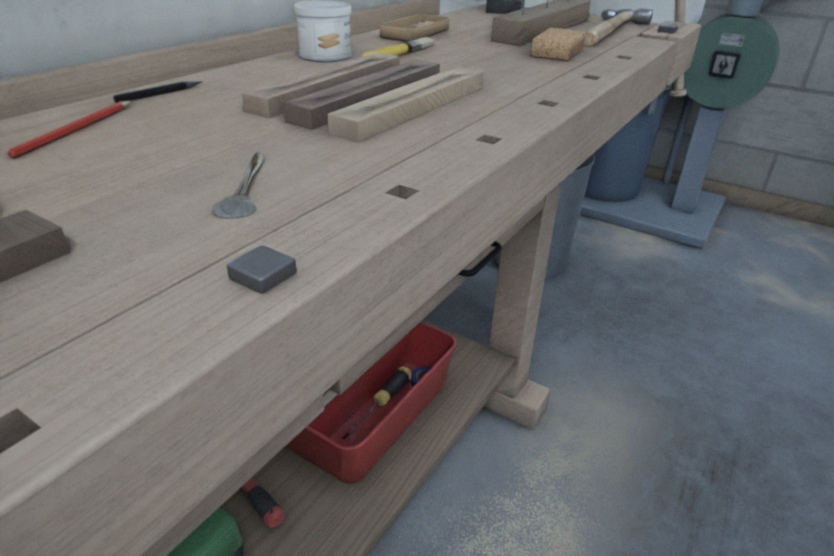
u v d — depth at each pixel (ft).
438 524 3.858
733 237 7.331
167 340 1.051
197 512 1.714
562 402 4.831
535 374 5.109
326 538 3.069
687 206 7.524
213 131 1.978
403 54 3.028
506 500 4.026
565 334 5.594
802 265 6.795
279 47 3.575
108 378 0.965
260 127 2.024
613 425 4.632
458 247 1.731
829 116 7.131
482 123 2.121
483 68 2.819
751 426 4.660
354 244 1.359
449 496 4.042
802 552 3.756
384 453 3.524
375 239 1.381
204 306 1.140
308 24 2.767
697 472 4.267
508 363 4.269
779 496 4.110
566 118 2.210
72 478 0.835
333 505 3.237
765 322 5.839
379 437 3.331
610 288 6.285
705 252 6.994
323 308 1.235
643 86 3.122
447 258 1.689
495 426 4.591
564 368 5.185
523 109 2.277
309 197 1.564
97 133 1.933
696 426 4.645
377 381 3.929
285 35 3.585
